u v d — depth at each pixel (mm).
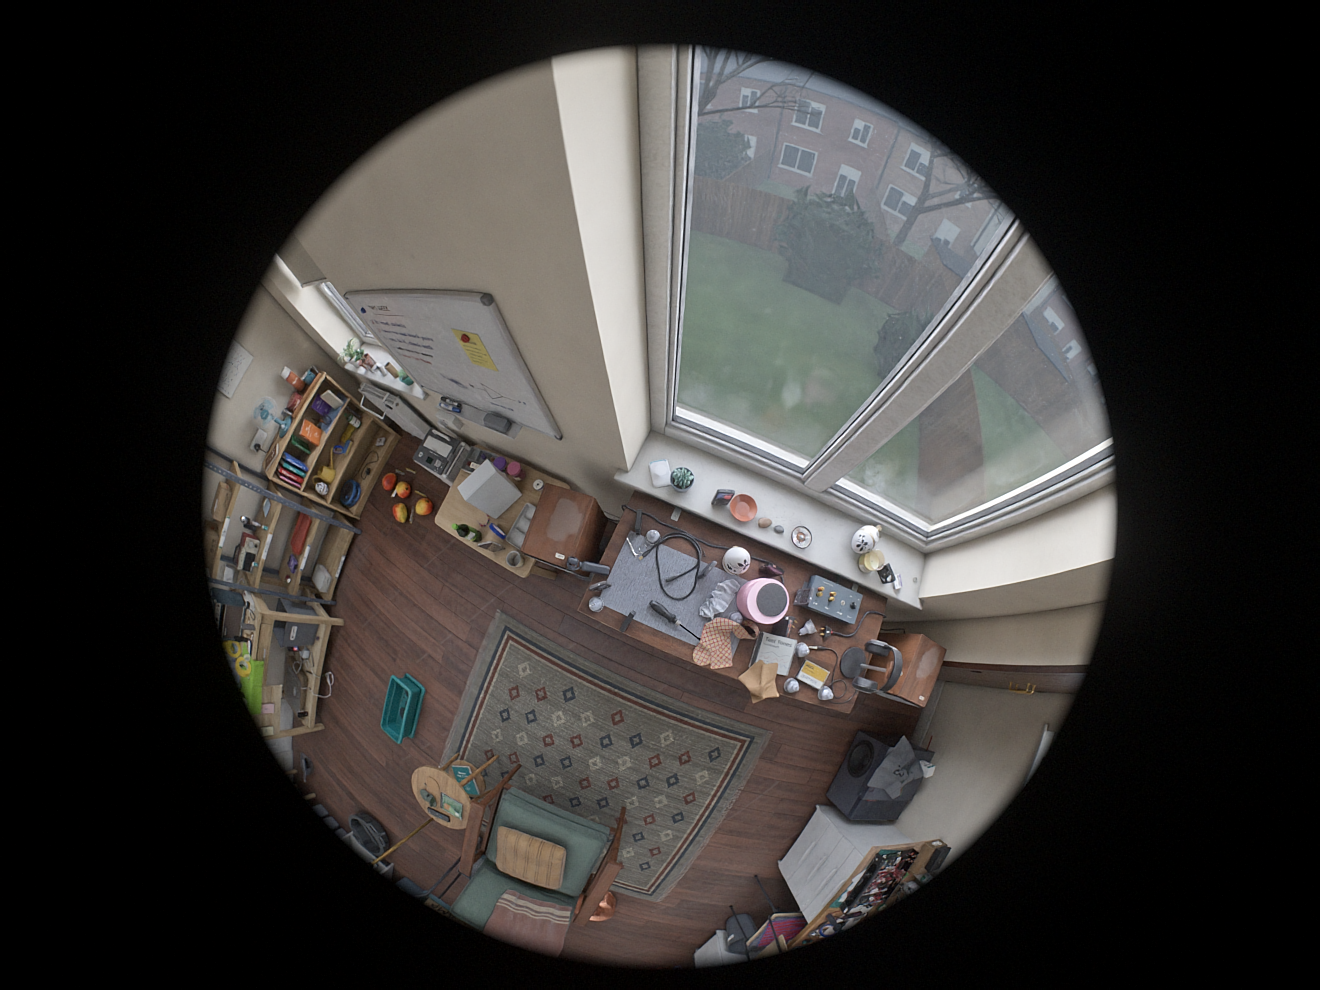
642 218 433
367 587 1851
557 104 148
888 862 673
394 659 1706
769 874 1245
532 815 1111
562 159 221
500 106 143
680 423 1095
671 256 505
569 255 370
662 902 1177
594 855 1038
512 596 1875
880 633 1218
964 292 287
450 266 437
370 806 1239
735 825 1421
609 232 380
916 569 1007
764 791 1499
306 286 738
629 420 889
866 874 664
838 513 1073
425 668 1706
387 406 1437
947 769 1048
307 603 1585
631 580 1067
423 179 239
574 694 1703
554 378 724
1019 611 626
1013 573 542
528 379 748
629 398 812
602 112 196
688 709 1682
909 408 543
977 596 714
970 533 753
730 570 987
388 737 1507
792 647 991
